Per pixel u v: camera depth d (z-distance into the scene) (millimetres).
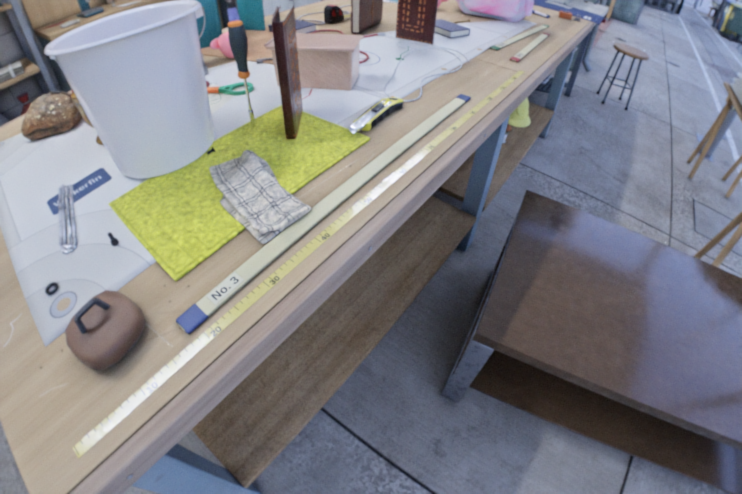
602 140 2276
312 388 930
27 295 430
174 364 376
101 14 1664
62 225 526
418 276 1195
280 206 545
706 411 612
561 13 1637
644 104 2816
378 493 909
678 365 700
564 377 734
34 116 716
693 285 864
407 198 577
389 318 1085
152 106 522
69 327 364
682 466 748
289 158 646
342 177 613
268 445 819
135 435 317
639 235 1010
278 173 615
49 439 300
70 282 450
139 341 394
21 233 519
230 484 679
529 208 1091
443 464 963
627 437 831
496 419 1053
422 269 1216
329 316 1089
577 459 938
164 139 572
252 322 420
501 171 1608
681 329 768
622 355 733
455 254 1543
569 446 970
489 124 757
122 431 318
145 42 453
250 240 512
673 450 784
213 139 689
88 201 577
